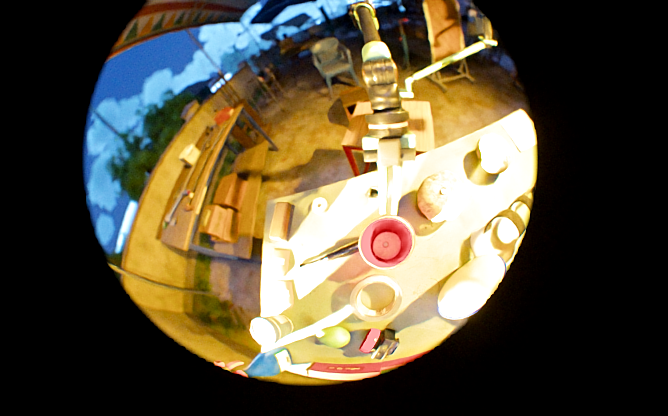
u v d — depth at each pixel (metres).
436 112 1.247
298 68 4.492
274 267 0.373
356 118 0.829
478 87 1.057
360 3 0.243
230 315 0.853
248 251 1.051
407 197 0.341
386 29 4.203
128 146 2.185
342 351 0.153
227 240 1.071
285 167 1.794
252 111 2.438
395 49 2.592
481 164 0.241
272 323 0.207
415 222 0.294
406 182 0.365
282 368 0.115
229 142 3.040
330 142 1.706
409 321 0.151
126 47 0.516
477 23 0.776
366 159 0.227
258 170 1.634
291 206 0.480
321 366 0.121
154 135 2.990
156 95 8.715
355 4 0.255
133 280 0.499
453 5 0.560
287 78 4.226
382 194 0.239
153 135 2.922
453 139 1.000
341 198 0.433
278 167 1.852
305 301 0.283
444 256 0.208
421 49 2.186
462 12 2.187
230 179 1.431
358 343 0.159
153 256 0.933
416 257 0.244
